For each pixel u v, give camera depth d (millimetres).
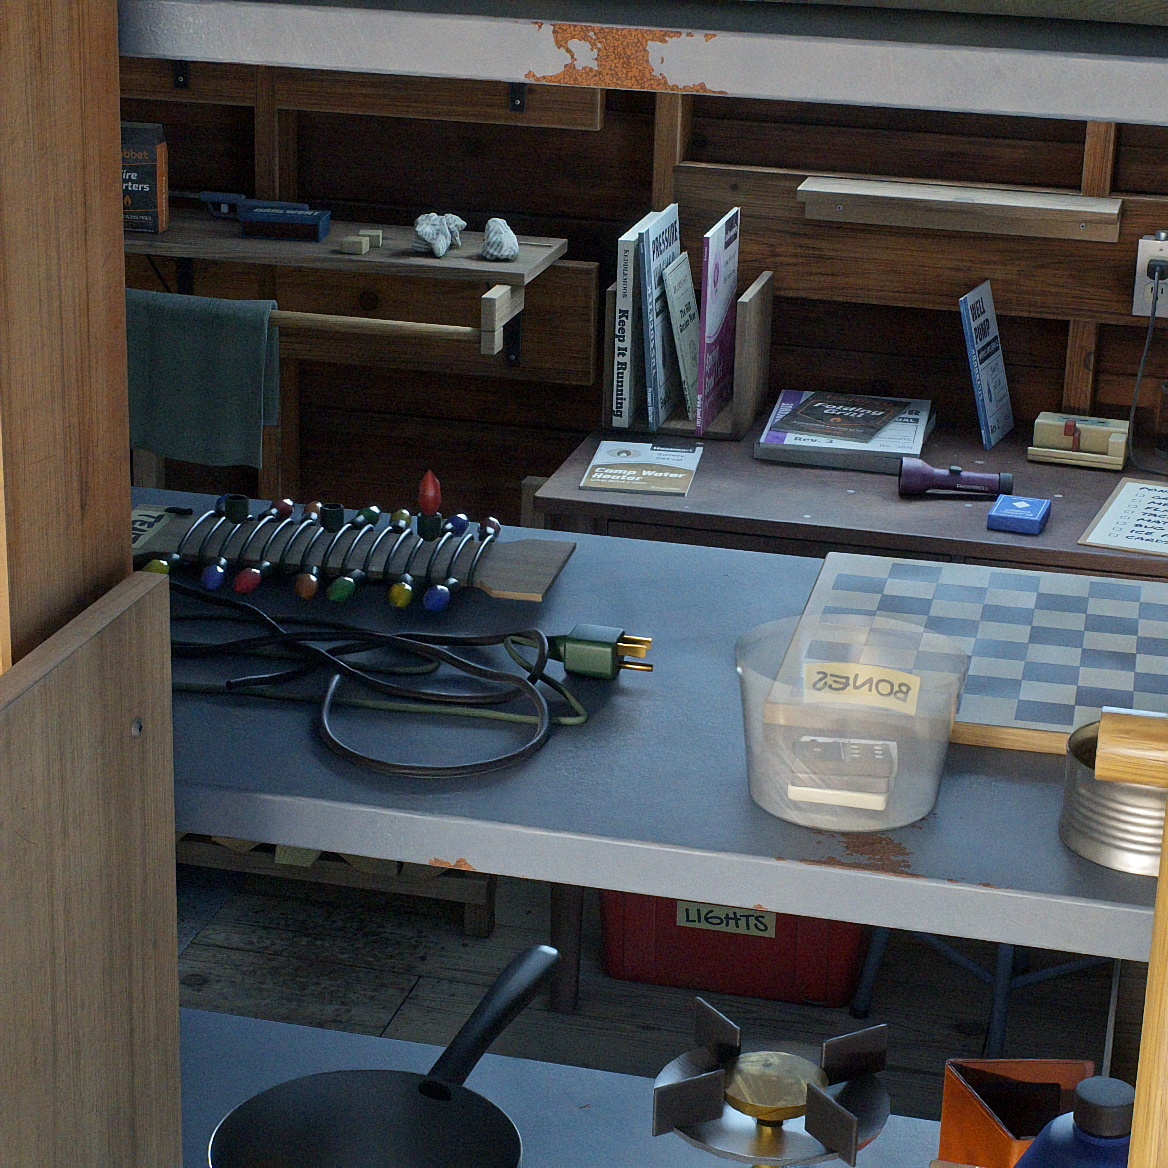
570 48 1178
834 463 3696
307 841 1334
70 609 1232
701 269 3962
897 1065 3692
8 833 1125
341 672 1468
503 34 1183
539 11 1203
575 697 1443
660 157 3925
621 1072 3654
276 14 1206
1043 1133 1458
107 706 1213
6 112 1116
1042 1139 1454
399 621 1565
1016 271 3848
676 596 1619
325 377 4261
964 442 3829
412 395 4233
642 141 4017
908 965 3973
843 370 4049
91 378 1227
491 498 4254
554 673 1494
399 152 4116
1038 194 3793
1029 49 1132
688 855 1284
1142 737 1165
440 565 1618
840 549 3497
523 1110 1794
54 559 1209
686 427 3820
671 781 1357
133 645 1235
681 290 3869
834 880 1270
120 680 1225
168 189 4227
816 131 3948
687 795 1341
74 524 1226
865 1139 1611
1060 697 1446
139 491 1786
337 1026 3754
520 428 4207
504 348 4076
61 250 1182
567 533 1726
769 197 3904
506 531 1727
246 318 3809
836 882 1270
